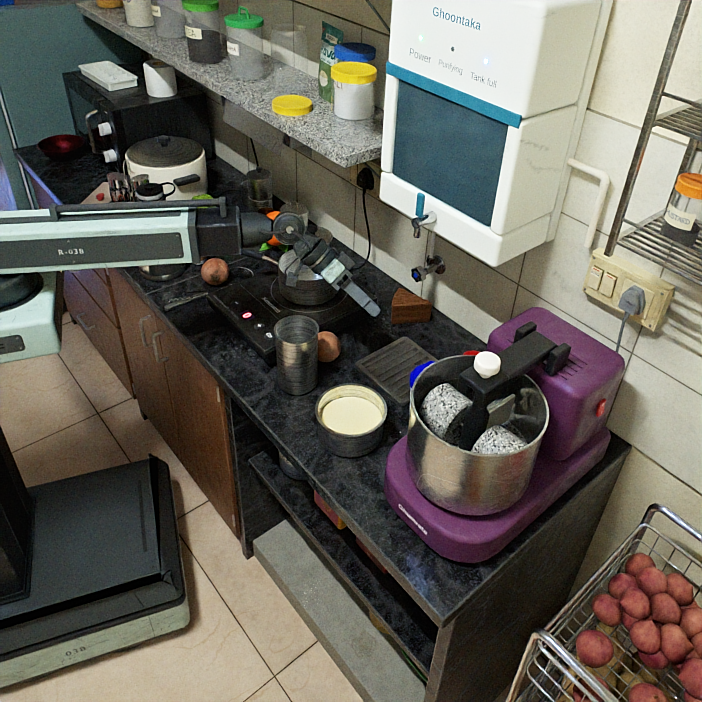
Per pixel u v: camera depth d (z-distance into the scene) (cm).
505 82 107.2
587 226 128.9
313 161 196.1
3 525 152.7
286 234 132.3
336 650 173.4
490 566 114.4
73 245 122.4
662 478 137.9
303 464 129.8
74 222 123.0
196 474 207.8
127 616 166.0
